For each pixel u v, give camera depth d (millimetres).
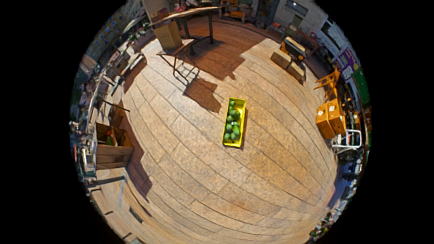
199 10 421
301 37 1713
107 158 340
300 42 1742
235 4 1042
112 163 420
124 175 659
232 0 867
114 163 455
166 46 539
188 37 805
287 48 897
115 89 1064
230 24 1622
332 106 563
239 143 777
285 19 1400
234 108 911
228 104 859
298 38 1921
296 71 958
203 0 1324
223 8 2384
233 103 818
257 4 1356
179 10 356
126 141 763
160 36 405
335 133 568
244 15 1326
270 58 1125
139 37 1153
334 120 511
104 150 300
